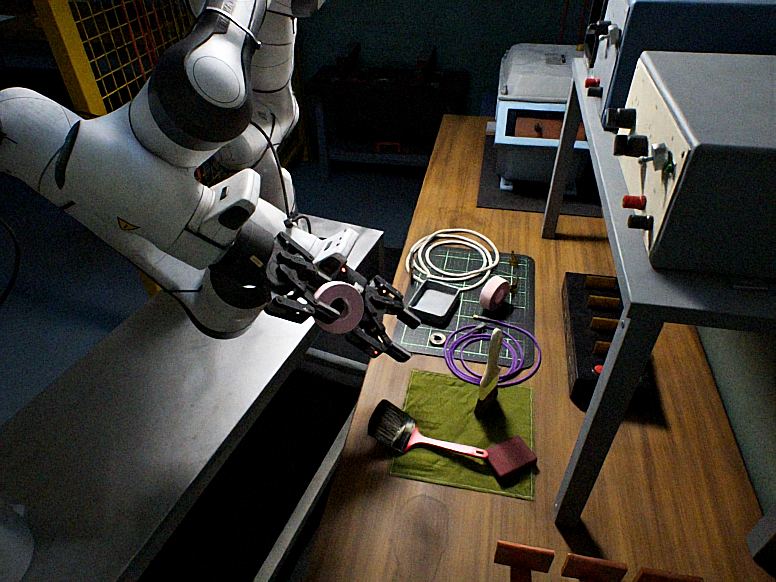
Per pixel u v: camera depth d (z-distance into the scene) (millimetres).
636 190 595
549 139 1300
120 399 983
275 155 789
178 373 1030
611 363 549
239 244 604
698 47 695
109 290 2323
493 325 1059
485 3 2601
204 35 532
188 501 859
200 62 510
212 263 619
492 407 905
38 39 2429
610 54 770
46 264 2481
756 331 481
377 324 802
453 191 1484
